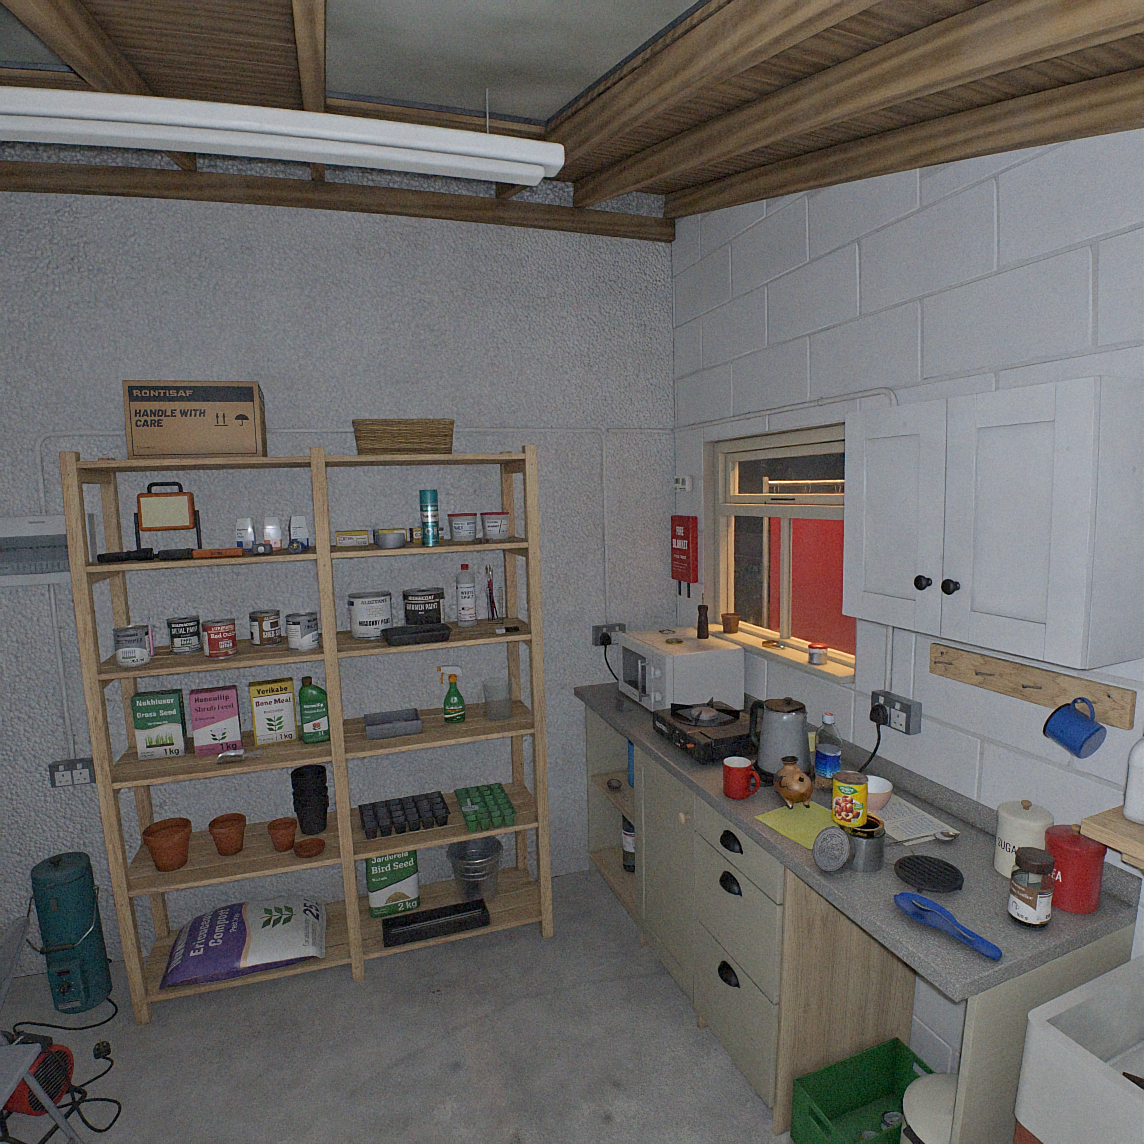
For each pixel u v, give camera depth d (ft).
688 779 6.520
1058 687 4.568
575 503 9.492
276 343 8.011
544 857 8.407
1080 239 4.266
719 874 6.239
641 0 3.813
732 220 8.100
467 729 8.209
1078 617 3.742
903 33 3.666
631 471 9.732
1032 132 4.322
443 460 7.661
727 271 8.289
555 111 6.154
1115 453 3.673
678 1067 6.437
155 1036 6.839
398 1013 7.249
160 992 7.086
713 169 7.562
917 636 5.868
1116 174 3.994
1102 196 4.094
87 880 7.187
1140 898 4.128
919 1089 4.710
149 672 6.736
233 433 6.967
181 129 3.543
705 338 8.898
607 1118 5.888
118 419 7.530
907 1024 6.025
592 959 8.098
